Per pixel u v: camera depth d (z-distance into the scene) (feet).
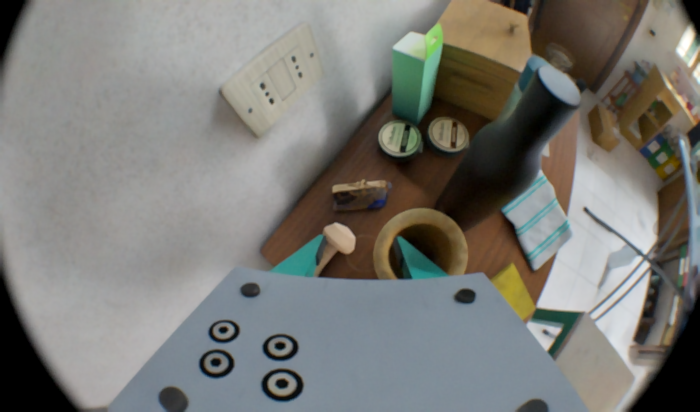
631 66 2.574
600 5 2.347
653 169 2.754
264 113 0.728
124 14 0.224
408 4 1.121
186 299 0.791
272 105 0.739
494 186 0.510
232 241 0.942
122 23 0.232
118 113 0.326
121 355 0.411
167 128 0.473
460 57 1.056
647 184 2.697
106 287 0.377
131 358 0.473
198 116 0.545
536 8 4.178
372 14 0.931
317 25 0.727
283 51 0.648
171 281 0.675
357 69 1.095
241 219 0.933
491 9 1.219
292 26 0.646
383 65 1.288
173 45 0.376
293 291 0.193
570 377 0.447
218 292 0.171
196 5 0.363
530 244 0.892
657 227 2.025
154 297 0.603
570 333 0.624
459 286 0.195
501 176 0.481
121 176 0.388
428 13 1.396
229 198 0.812
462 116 1.328
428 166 1.208
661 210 2.028
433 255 0.866
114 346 0.380
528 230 0.918
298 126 0.962
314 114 1.011
